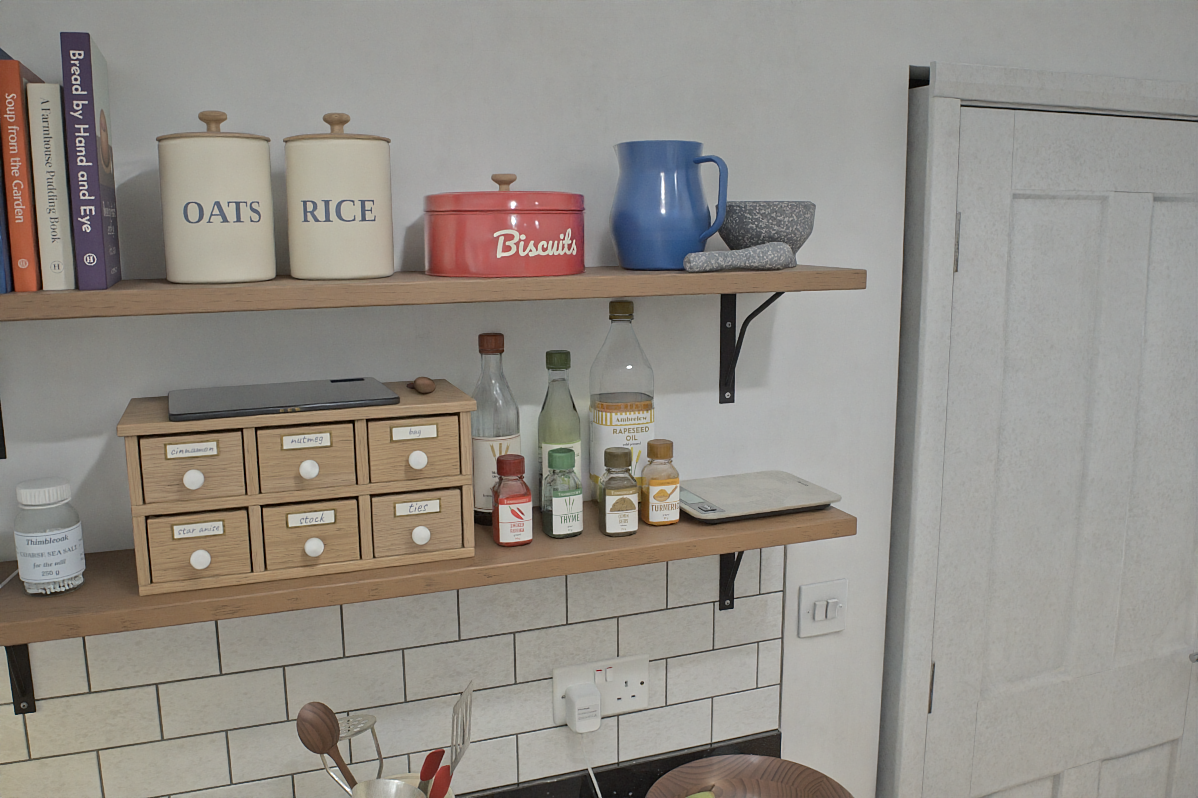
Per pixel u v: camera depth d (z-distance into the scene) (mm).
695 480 1412
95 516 1170
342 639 1292
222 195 1011
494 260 1092
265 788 1285
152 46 1112
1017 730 1707
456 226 1097
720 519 1261
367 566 1106
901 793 1612
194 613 1015
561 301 1335
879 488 1570
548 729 1419
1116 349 1648
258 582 1068
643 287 1135
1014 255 1553
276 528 1065
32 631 962
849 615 1589
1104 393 1654
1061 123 1533
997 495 1619
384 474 1098
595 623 1418
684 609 1466
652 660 1463
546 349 1338
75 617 974
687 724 1501
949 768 1663
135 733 1215
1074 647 1727
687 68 1346
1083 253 1594
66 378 1135
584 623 1412
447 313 1283
